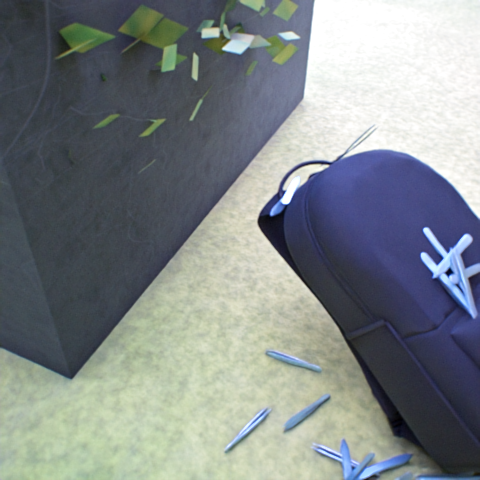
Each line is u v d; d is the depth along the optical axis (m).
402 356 0.612
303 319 0.887
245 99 1.132
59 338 0.720
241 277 0.966
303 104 1.566
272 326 0.873
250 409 0.749
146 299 0.917
